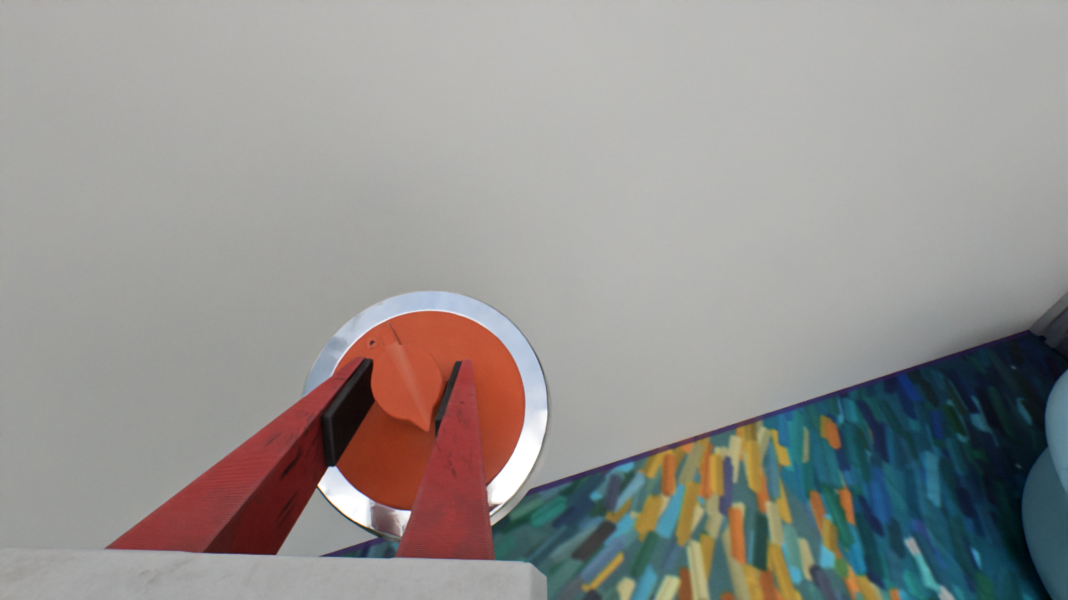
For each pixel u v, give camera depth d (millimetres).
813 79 262
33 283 204
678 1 212
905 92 289
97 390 248
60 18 154
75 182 185
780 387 505
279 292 244
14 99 164
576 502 469
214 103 183
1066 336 592
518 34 200
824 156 303
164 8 161
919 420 537
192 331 243
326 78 189
